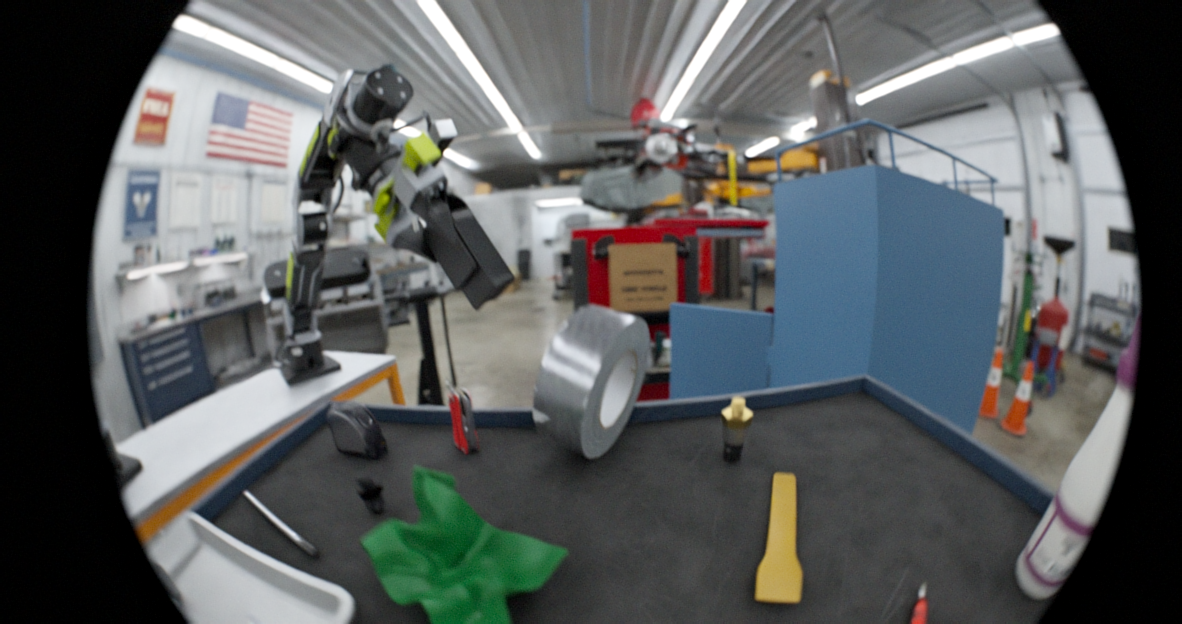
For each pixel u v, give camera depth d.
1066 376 1.343
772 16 2.710
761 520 0.242
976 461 0.214
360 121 0.268
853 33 2.592
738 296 6.245
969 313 0.616
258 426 0.346
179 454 0.199
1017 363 1.470
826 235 0.678
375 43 2.584
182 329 1.288
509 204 10.691
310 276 0.493
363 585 0.158
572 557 0.220
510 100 5.264
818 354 0.738
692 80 4.735
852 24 2.422
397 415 0.414
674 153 3.799
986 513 0.150
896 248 0.536
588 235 1.467
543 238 11.954
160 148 0.936
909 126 4.554
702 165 6.519
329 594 0.119
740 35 3.240
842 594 0.149
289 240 3.387
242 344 2.515
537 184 14.468
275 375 0.563
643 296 1.389
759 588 0.165
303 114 3.178
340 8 1.733
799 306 0.808
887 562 0.159
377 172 0.305
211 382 1.604
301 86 2.742
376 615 0.137
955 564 0.124
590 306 0.352
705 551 0.218
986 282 0.615
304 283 0.492
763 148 8.756
